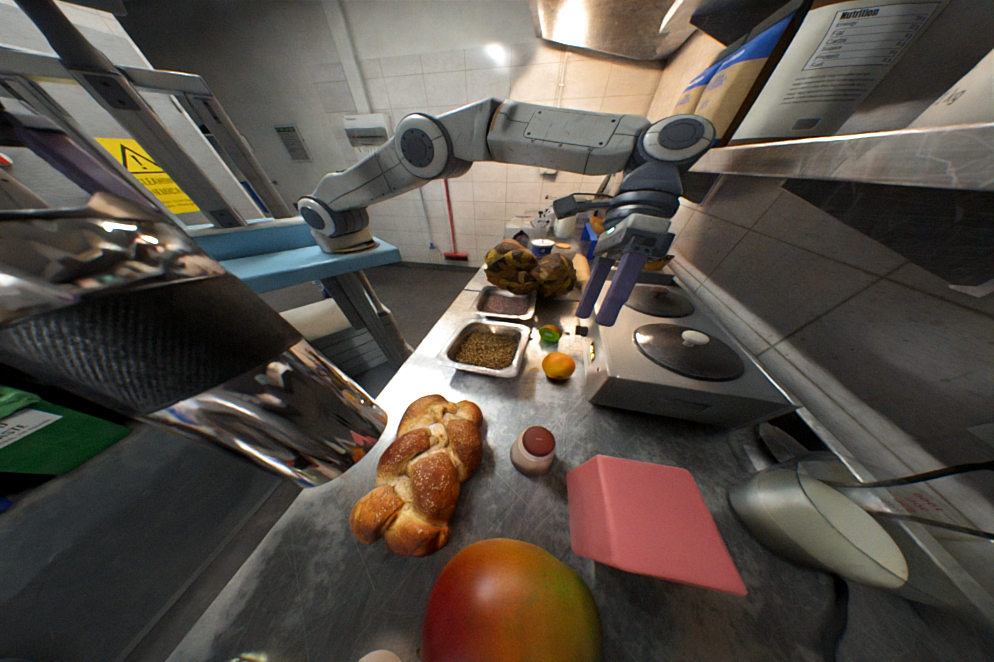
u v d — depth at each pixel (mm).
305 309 1131
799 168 158
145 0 1602
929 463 253
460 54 1472
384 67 1594
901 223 213
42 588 715
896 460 274
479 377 474
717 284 607
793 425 353
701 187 690
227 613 226
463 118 278
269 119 1999
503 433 375
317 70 1684
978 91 144
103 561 764
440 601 191
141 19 1683
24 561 764
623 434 373
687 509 175
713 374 327
